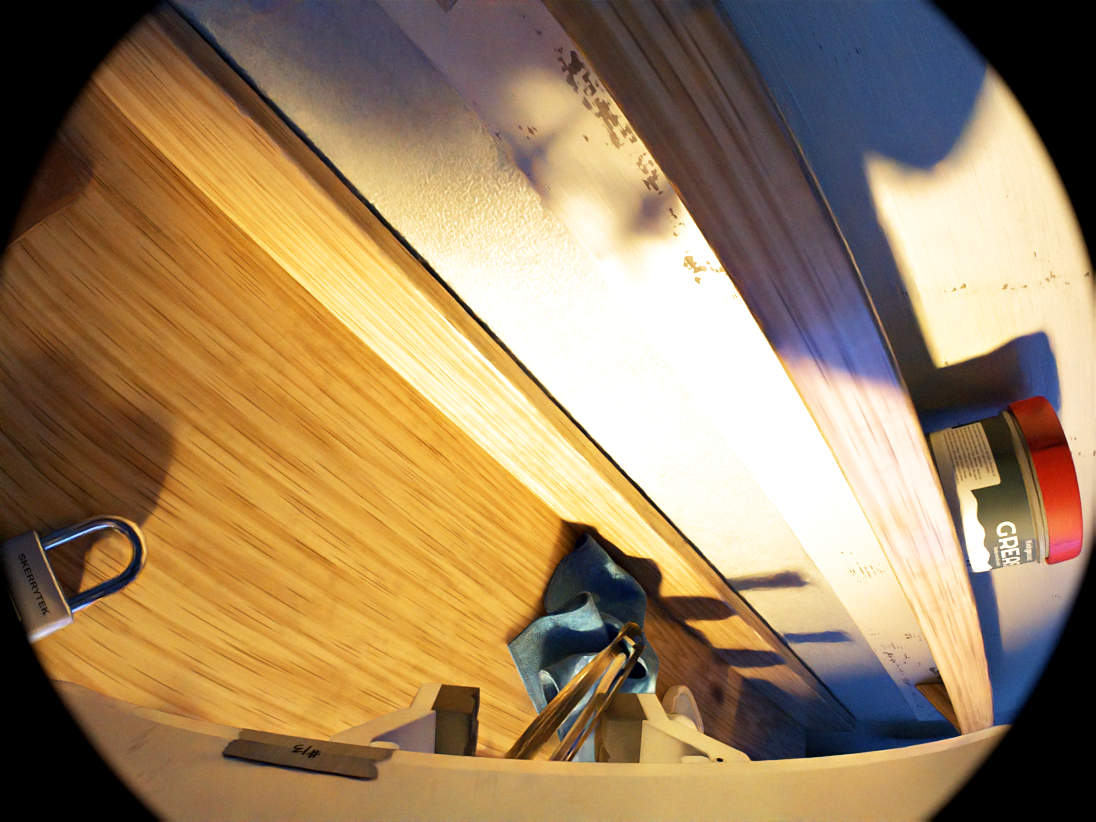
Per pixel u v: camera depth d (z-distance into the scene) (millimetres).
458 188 237
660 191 191
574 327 279
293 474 255
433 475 321
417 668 274
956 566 162
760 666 510
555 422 318
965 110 136
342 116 225
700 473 339
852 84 144
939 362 204
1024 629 331
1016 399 203
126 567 182
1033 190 142
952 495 178
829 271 104
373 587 270
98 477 190
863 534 305
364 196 255
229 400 241
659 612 463
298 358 276
